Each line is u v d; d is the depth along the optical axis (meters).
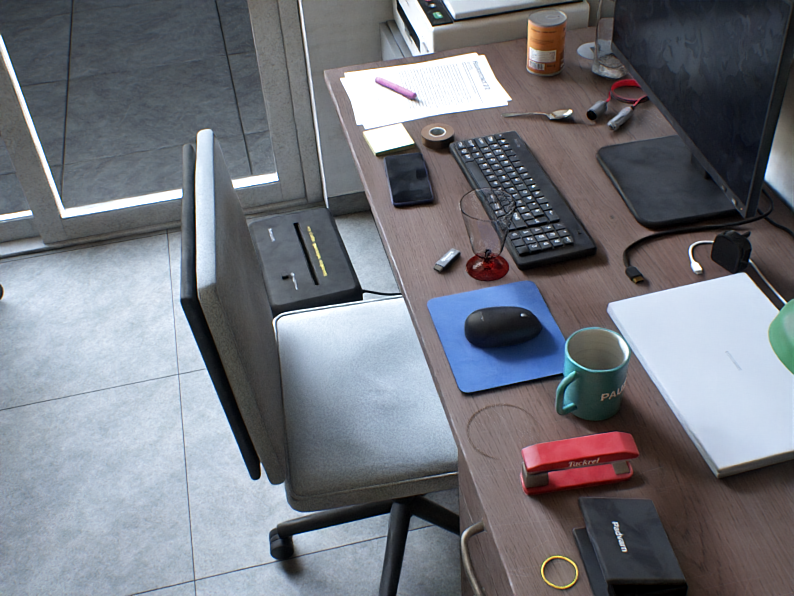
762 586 1.059
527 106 1.851
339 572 1.950
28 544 2.044
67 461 2.209
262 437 1.443
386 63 2.012
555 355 1.337
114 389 2.374
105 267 2.741
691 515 1.133
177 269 2.716
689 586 1.063
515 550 1.110
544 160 1.708
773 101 1.234
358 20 2.489
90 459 2.210
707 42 1.381
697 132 1.463
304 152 2.800
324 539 2.011
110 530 2.059
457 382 1.309
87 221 2.797
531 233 1.526
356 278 2.026
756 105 1.275
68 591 1.953
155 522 2.068
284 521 2.051
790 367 0.864
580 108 1.834
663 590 1.024
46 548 2.034
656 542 1.046
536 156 1.719
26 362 2.465
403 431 1.618
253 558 1.986
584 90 1.884
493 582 1.305
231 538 2.026
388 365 1.740
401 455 1.580
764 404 1.230
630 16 1.642
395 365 1.739
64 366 2.446
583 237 1.511
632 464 1.193
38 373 2.432
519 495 1.167
